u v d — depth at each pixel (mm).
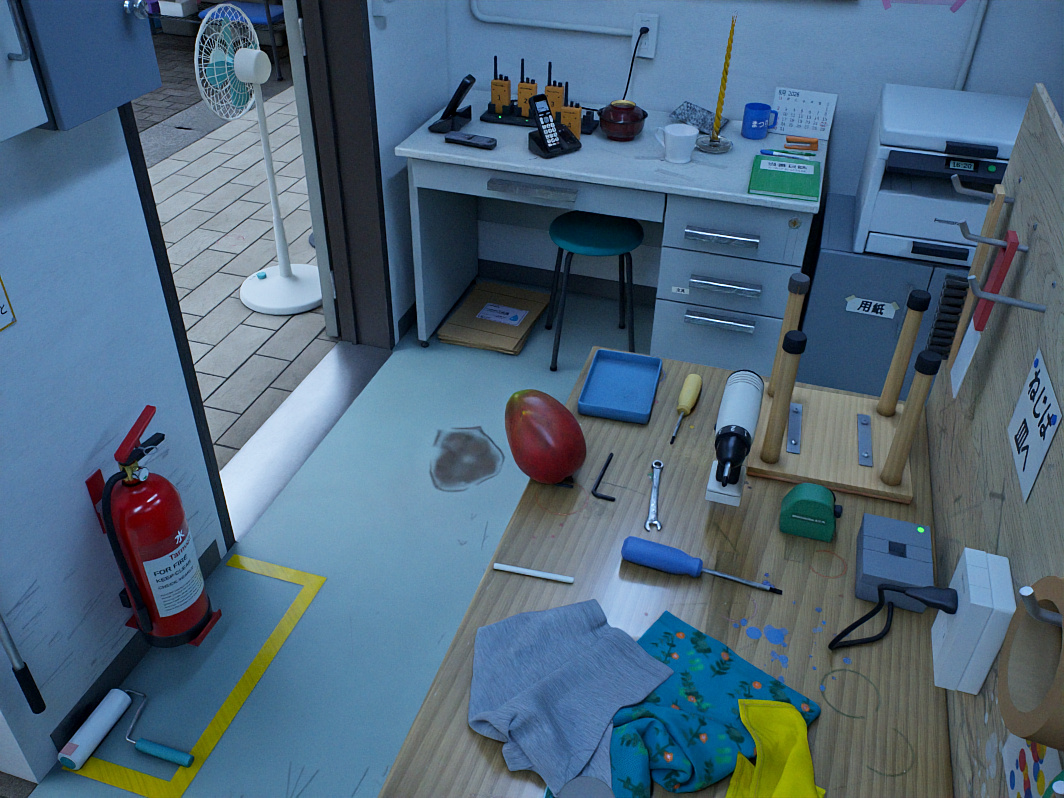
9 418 1553
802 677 1012
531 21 2914
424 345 3107
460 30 3019
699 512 1226
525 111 2824
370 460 2619
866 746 944
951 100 2511
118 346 1780
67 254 1608
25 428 1591
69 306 1636
